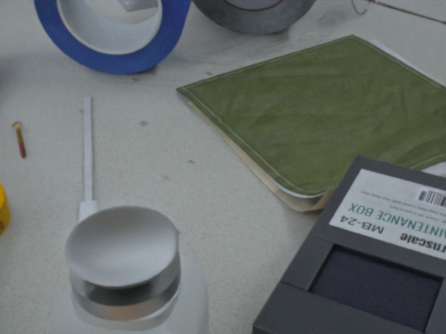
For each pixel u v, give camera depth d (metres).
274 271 0.360
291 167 0.427
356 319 0.274
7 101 0.499
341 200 0.337
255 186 0.418
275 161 0.432
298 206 0.400
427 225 0.319
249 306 0.340
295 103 0.489
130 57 0.522
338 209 0.331
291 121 0.470
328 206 0.334
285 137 0.454
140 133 0.465
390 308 0.282
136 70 0.528
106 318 0.233
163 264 0.230
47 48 0.568
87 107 0.488
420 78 0.519
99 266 0.231
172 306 0.243
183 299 0.251
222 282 0.353
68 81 0.523
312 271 0.297
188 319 0.247
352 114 0.477
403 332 0.267
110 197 0.409
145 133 0.465
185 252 0.371
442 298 0.281
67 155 0.444
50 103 0.497
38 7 0.500
